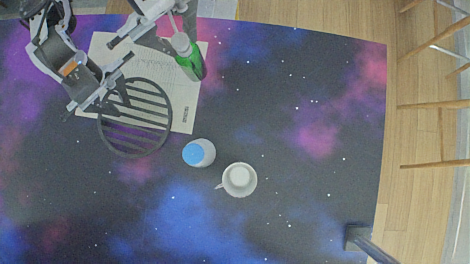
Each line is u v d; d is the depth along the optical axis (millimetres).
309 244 558
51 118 565
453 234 1337
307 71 571
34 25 305
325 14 1408
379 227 1367
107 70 423
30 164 560
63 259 553
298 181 563
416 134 1387
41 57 307
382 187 1375
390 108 1391
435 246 1363
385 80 572
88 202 558
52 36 307
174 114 566
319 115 568
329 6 1410
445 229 1367
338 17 1408
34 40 289
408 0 1417
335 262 557
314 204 561
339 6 1411
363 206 562
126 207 559
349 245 546
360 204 562
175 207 559
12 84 567
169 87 568
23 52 570
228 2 925
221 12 924
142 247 556
